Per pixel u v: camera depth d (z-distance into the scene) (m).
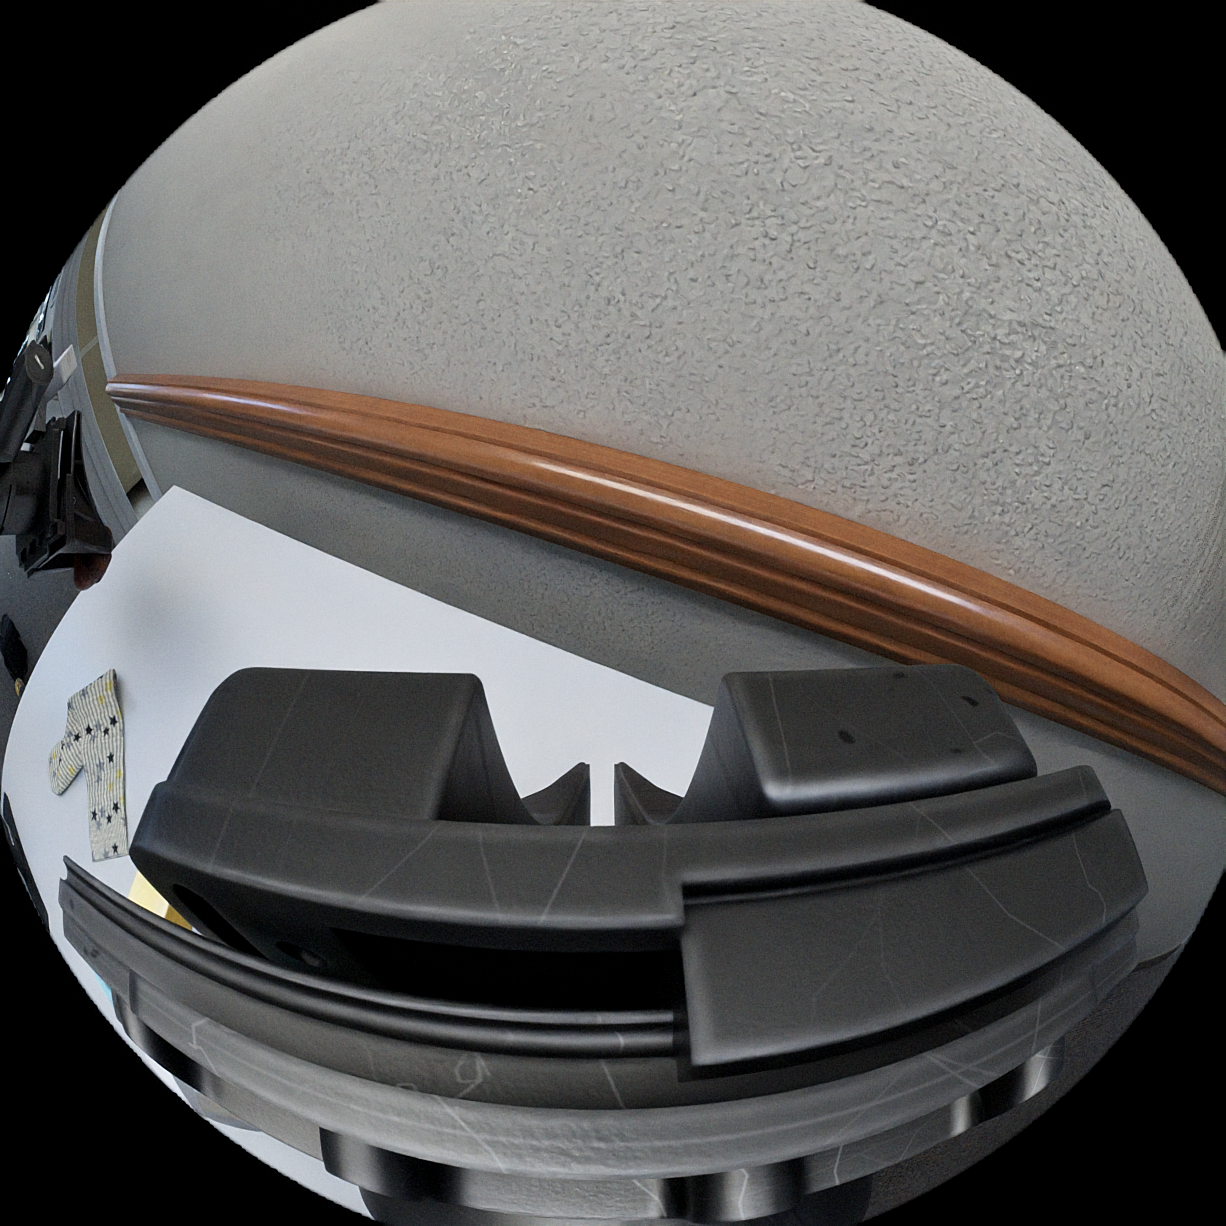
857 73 0.142
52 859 0.233
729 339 0.294
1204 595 0.215
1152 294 0.129
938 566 0.319
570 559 0.488
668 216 0.252
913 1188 0.395
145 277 0.433
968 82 0.102
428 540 0.561
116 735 0.333
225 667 0.391
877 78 0.139
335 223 0.320
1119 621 0.279
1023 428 0.244
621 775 0.121
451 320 0.357
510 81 0.206
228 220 0.337
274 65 0.153
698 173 0.227
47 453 0.199
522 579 0.538
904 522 0.325
